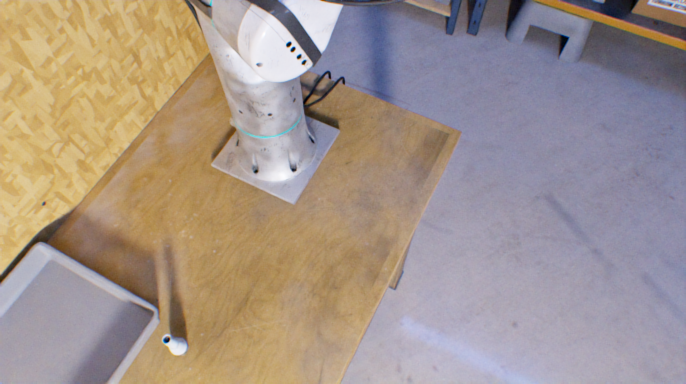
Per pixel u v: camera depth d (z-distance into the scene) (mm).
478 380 1569
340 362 760
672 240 1789
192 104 1005
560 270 1741
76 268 828
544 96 2115
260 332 783
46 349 771
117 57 837
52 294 814
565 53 2177
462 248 1786
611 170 1934
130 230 872
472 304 1687
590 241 1792
